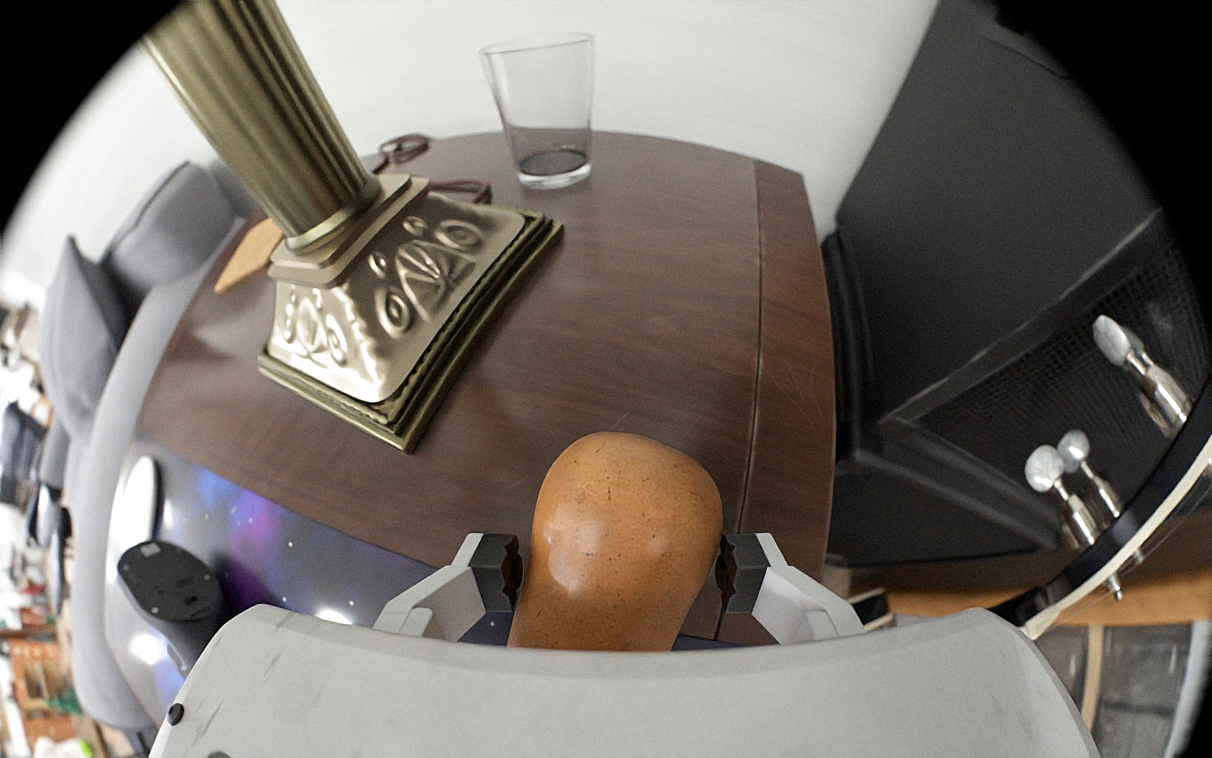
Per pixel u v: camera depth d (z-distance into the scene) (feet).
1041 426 0.321
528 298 0.545
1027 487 0.497
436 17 0.317
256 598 0.466
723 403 0.495
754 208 0.583
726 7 0.255
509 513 0.478
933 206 0.321
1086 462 0.179
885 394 0.548
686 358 0.511
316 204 0.272
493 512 0.480
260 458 0.520
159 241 0.497
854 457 0.665
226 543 0.489
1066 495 0.185
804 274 0.542
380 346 0.428
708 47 0.401
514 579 0.349
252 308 0.615
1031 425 0.342
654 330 0.522
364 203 0.321
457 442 0.501
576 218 0.583
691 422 0.492
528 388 0.511
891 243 0.488
